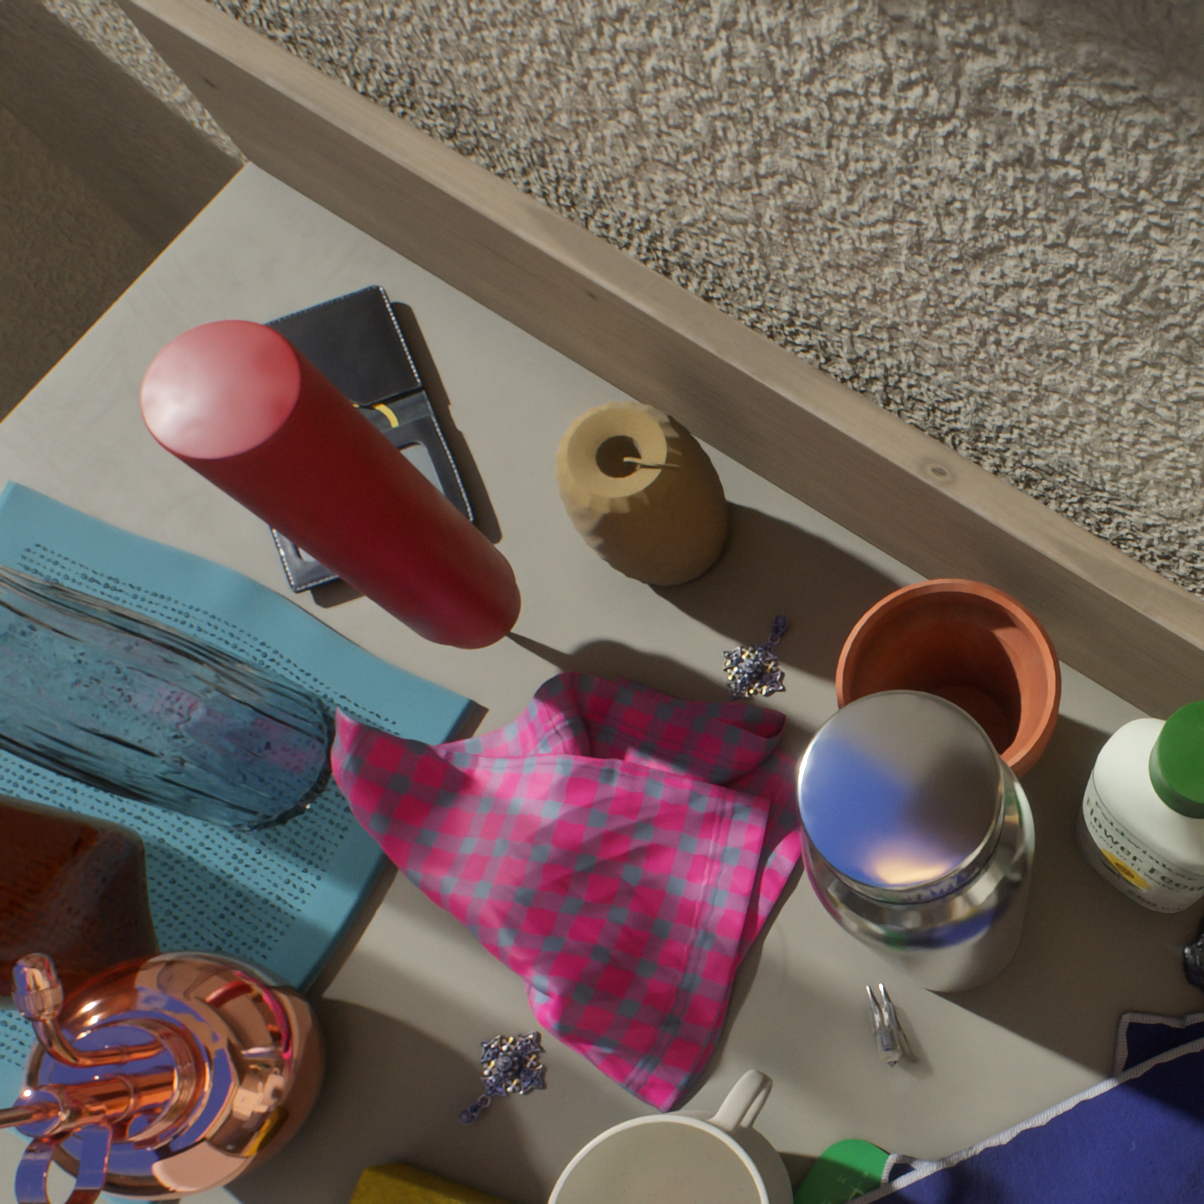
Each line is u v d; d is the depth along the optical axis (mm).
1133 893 522
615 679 560
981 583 485
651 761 540
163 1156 445
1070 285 364
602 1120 515
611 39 391
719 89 380
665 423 500
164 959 465
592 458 497
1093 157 310
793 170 397
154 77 707
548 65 429
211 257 603
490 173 493
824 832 263
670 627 566
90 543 563
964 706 557
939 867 262
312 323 587
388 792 526
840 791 265
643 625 566
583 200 513
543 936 503
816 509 579
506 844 520
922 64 316
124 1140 432
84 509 571
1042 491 503
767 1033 525
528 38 421
